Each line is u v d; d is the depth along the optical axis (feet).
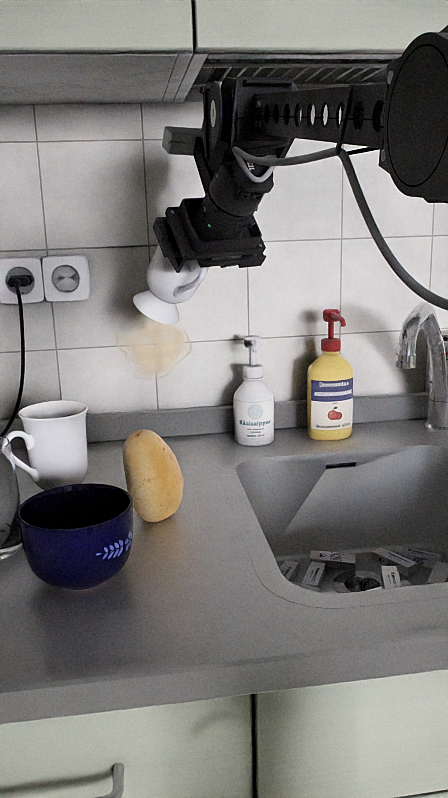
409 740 1.963
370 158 3.365
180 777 1.881
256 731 1.882
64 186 3.197
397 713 1.931
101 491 2.291
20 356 3.374
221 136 2.141
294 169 3.327
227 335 3.496
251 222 2.459
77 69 2.399
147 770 1.859
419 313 2.805
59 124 3.124
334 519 3.326
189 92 3.164
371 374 3.665
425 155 0.887
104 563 2.040
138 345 3.442
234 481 2.932
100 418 3.467
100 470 3.113
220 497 2.775
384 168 1.073
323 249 3.450
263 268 3.432
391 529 3.382
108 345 3.422
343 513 3.326
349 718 1.911
